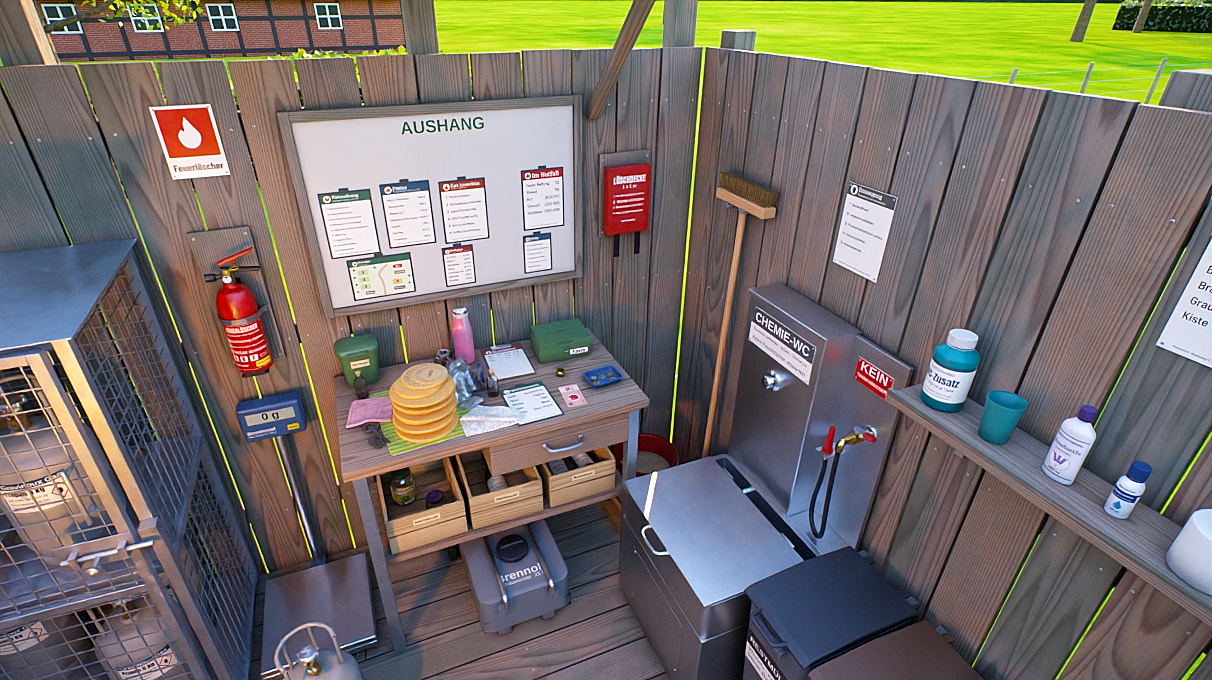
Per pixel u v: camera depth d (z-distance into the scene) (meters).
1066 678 1.397
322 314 2.136
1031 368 1.337
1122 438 1.198
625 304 2.619
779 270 2.070
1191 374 1.077
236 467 2.274
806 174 1.874
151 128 1.711
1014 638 1.502
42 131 1.625
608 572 2.543
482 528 2.210
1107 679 1.312
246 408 2.088
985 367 1.439
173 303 1.937
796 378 1.881
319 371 2.227
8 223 1.687
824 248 1.853
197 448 2.061
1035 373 1.331
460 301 2.316
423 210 2.087
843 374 1.829
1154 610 1.202
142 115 1.690
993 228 1.357
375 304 2.164
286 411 2.137
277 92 1.787
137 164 1.737
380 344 2.271
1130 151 1.098
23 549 1.686
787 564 1.881
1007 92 1.275
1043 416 1.332
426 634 2.296
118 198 1.756
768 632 1.670
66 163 1.675
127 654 1.683
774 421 2.030
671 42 2.255
